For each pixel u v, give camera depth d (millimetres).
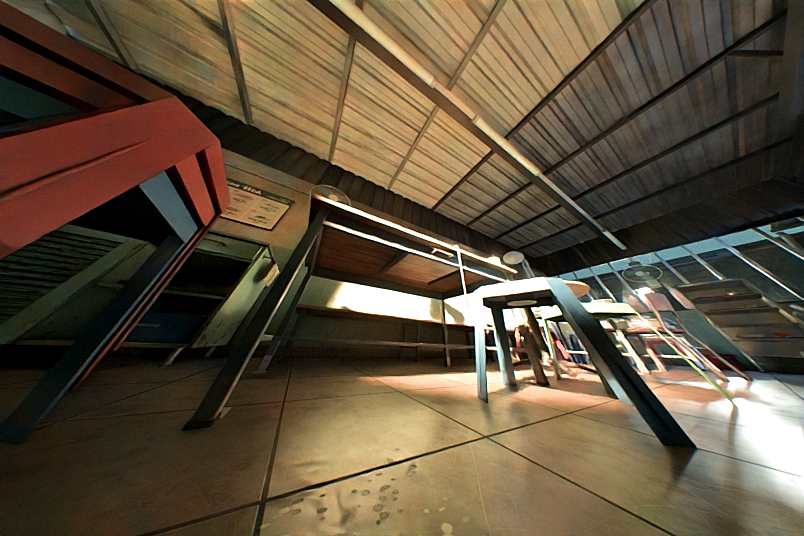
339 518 137
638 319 2300
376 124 2195
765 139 2169
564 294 485
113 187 178
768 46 1514
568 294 486
